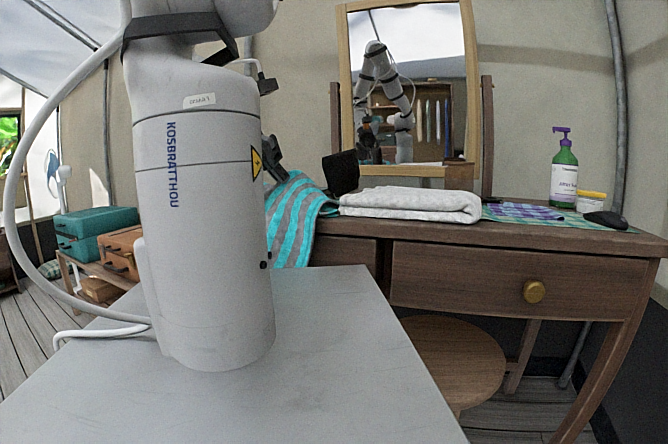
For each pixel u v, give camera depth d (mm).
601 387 310
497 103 713
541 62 614
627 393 410
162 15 114
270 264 458
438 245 382
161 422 120
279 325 232
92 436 97
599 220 336
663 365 314
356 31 716
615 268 270
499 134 736
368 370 172
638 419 335
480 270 363
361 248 431
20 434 77
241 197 160
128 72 122
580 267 296
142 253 160
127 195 1601
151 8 120
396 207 416
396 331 216
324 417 134
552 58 593
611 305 279
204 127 136
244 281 169
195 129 134
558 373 799
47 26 1016
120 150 1535
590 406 322
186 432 116
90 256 1040
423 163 771
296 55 936
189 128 133
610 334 314
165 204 140
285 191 496
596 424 503
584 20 499
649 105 398
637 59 402
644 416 320
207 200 146
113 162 1592
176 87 125
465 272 373
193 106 131
